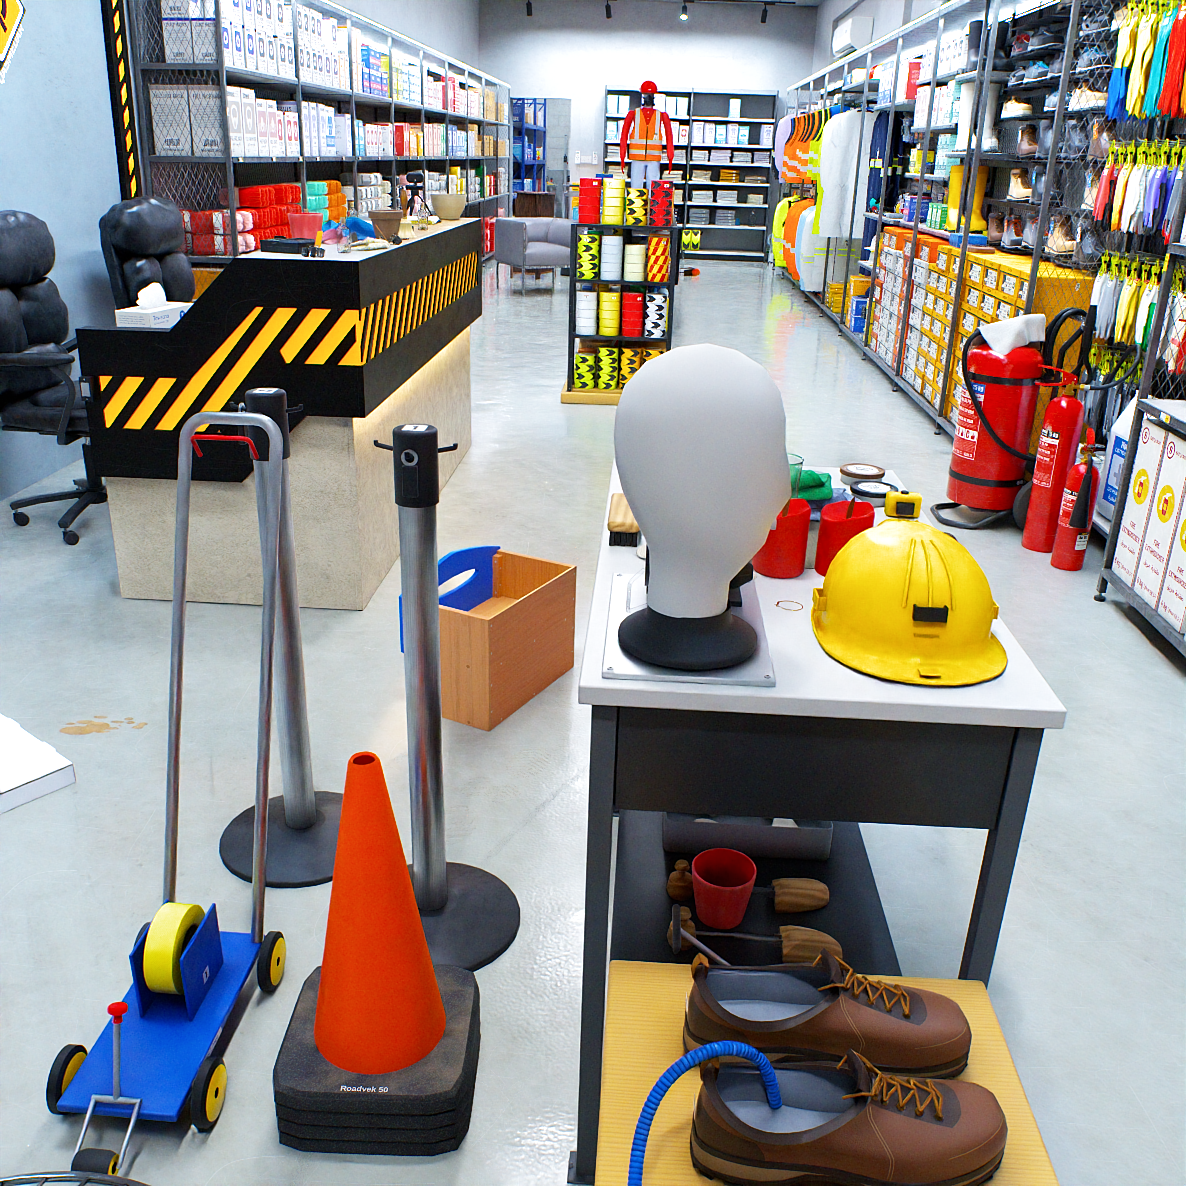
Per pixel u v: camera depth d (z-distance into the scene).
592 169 15.528
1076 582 3.847
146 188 5.475
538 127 18.342
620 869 1.913
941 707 1.213
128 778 2.478
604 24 14.809
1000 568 3.957
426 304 3.892
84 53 4.756
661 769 1.287
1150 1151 1.601
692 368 1.162
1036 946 2.033
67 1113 1.593
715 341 8.623
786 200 12.762
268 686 1.859
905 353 6.839
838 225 9.398
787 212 11.926
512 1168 1.553
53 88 4.529
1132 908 2.144
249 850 2.200
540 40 14.930
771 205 15.568
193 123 5.339
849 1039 1.116
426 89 9.791
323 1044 1.590
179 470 1.856
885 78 8.130
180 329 3.064
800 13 14.613
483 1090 1.684
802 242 10.430
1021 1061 1.765
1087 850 2.326
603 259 6.063
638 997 1.246
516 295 10.991
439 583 2.850
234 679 2.956
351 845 1.489
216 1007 1.726
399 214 3.523
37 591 3.485
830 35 13.330
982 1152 0.996
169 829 1.869
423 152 9.791
